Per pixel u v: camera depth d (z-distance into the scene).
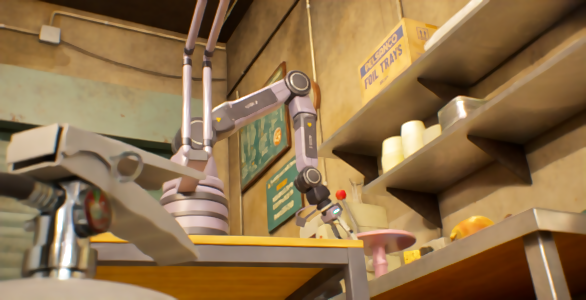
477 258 1.244
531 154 1.866
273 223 3.468
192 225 1.343
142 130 3.965
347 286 1.183
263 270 1.312
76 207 0.392
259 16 4.227
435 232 2.215
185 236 0.514
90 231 0.394
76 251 0.384
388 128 2.402
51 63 4.089
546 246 1.057
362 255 1.199
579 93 1.632
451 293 1.538
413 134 2.078
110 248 1.059
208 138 1.269
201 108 4.240
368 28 2.855
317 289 1.361
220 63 4.721
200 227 1.341
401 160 2.165
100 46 4.312
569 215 1.070
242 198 4.025
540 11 1.794
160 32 4.593
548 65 1.507
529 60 1.928
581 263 1.336
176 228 0.503
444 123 1.905
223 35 4.736
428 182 2.134
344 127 2.374
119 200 0.438
